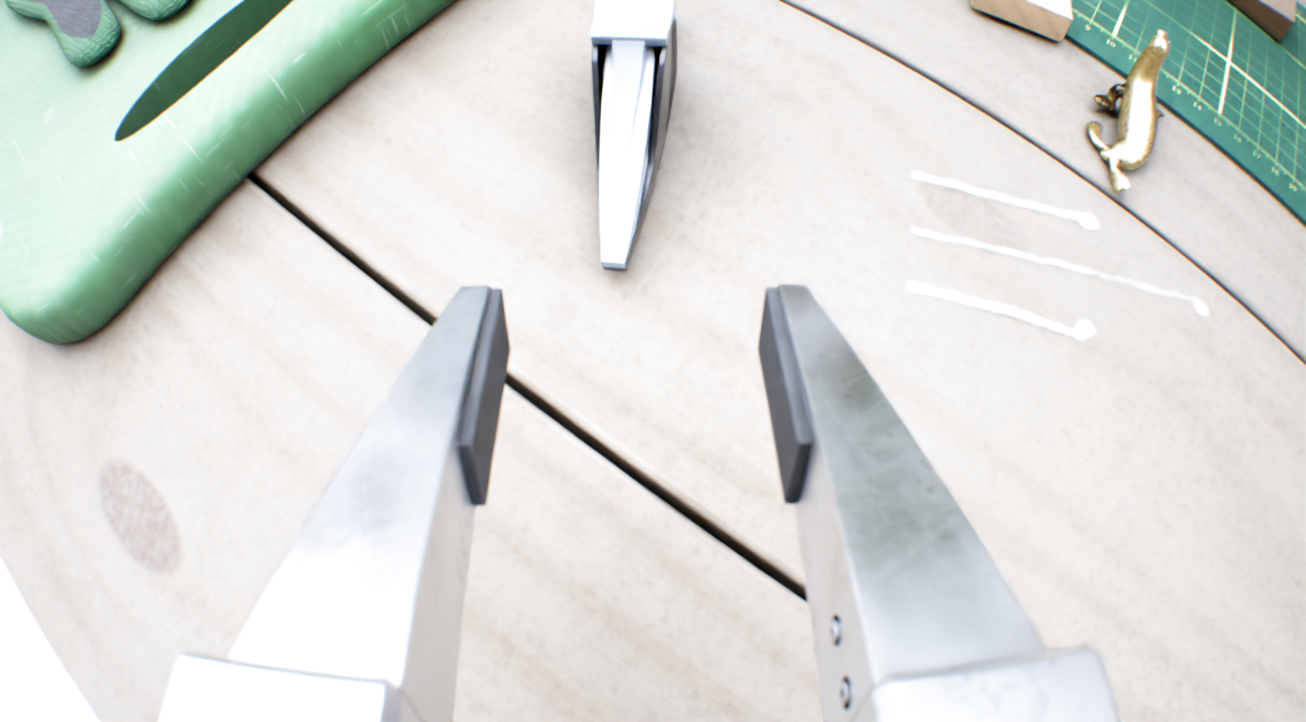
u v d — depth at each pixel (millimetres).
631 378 178
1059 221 193
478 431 97
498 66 215
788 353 106
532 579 162
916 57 215
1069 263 188
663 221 193
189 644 154
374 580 73
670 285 186
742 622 157
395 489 83
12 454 172
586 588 161
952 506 82
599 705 151
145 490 169
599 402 176
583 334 182
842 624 78
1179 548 158
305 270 191
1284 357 177
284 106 194
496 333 111
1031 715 58
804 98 208
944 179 197
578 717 150
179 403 178
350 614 70
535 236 192
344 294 188
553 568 162
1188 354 178
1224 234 192
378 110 210
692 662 155
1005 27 222
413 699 68
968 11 224
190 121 178
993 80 212
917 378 177
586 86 211
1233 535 158
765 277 187
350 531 78
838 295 185
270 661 64
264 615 68
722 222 193
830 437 91
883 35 218
